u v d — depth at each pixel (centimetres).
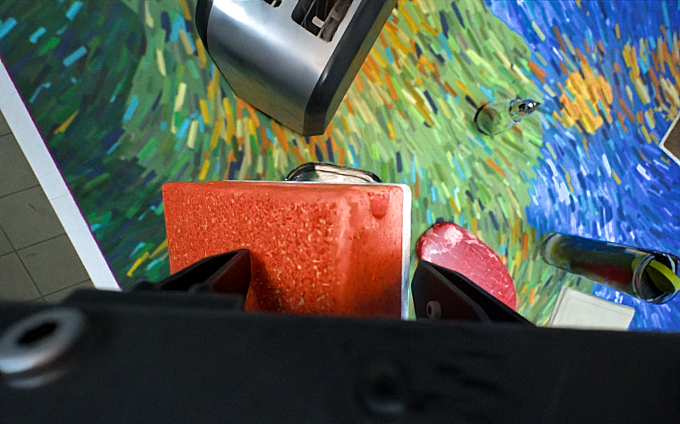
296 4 22.4
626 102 49.7
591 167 50.0
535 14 44.8
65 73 35.1
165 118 37.6
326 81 23.9
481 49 43.9
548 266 50.9
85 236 37.9
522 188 48.1
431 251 44.6
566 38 46.2
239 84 29.7
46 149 35.9
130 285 39.3
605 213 51.7
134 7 35.5
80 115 35.9
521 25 44.6
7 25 33.5
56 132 35.6
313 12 28.7
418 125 43.6
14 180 95.6
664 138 51.7
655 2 48.3
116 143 36.9
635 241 53.7
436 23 42.3
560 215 50.1
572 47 46.6
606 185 51.0
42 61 34.5
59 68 34.9
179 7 36.3
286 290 9.2
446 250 45.0
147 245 39.0
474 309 6.5
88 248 38.1
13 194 96.0
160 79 36.9
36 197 97.3
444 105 44.0
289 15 22.4
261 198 9.5
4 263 98.0
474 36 43.5
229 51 23.4
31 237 98.5
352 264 7.7
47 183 36.4
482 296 8.4
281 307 9.5
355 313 8.0
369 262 8.4
